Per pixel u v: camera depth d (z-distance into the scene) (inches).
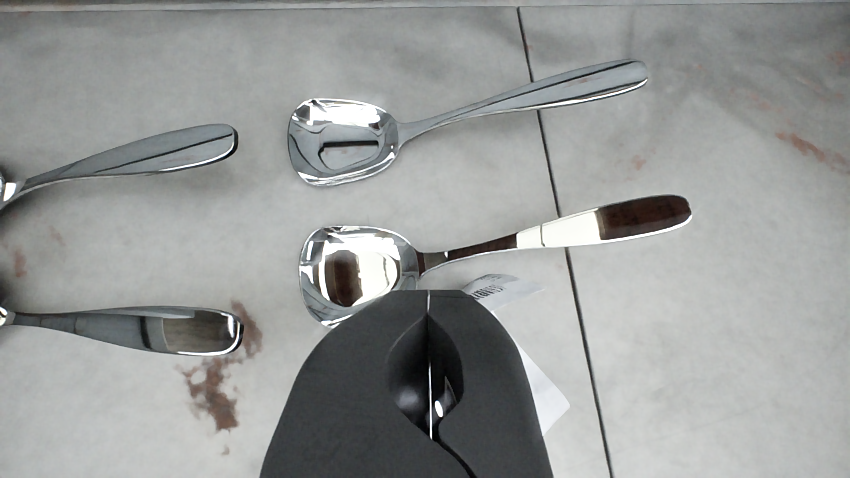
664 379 10.78
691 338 11.12
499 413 4.46
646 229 9.18
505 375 4.92
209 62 11.66
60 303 9.76
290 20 12.25
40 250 10.00
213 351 7.60
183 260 10.28
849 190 12.80
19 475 8.86
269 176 11.03
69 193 10.39
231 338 7.59
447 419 4.41
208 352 7.61
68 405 9.26
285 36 12.10
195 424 9.43
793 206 12.45
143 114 11.09
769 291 11.69
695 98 13.06
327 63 12.03
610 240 9.27
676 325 11.17
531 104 10.23
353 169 11.18
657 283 11.41
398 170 11.44
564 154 12.09
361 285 10.48
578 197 11.80
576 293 11.14
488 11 13.06
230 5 12.26
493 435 4.24
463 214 11.32
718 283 11.59
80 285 9.90
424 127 10.86
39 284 9.81
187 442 9.33
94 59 11.33
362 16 12.54
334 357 5.27
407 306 6.54
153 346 7.82
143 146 8.79
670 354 10.96
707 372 10.94
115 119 10.98
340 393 4.74
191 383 9.63
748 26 14.00
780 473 10.49
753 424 10.73
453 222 11.24
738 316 11.41
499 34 12.89
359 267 10.59
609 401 10.50
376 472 3.93
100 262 10.07
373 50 12.29
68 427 9.16
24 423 9.10
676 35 13.59
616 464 10.14
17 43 11.21
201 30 11.87
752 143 12.86
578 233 9.41
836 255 12.20
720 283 11.60
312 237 10.34
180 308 7.93
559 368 10.57
